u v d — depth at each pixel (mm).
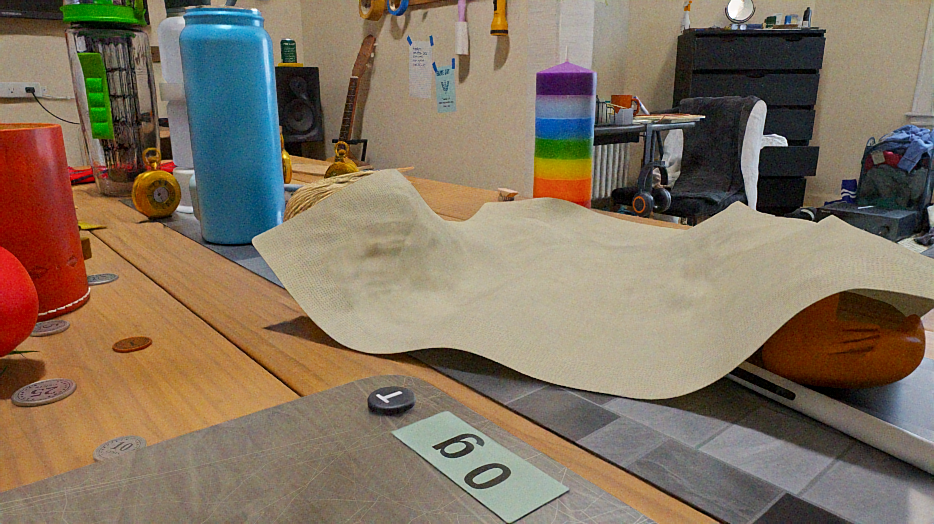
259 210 536
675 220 2994
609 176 4314
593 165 4177
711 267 341
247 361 316
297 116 2708
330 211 375
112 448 238
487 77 2099
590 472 225
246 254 510
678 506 206
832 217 260
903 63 4085
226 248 529
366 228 381
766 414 261
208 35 491
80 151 2506
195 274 462
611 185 4381
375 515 175
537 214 628
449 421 223
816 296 225
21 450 239
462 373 298
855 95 4324
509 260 473
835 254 242
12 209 348
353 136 2806
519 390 282
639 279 376
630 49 4583
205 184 526
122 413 266
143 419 261
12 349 288
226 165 518
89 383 293
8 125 400
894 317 374
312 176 961
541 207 631
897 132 4010
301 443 210
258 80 515
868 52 4222
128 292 422
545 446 241
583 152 619
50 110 2415
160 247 539
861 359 250
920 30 3988
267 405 273
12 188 346
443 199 765
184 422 259
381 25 2500
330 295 354
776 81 4082
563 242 516
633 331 331
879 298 367
